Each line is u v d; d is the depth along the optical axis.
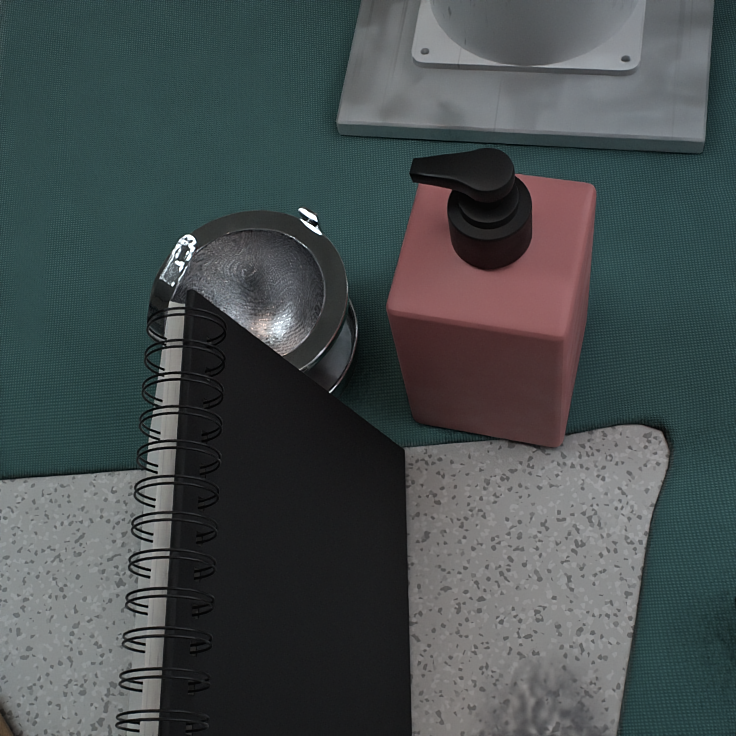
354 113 0.687
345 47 0.727
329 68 0.722
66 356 0.660
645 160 0.663
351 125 0.687
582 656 0.555
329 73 0.721
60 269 0.686
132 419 0.639
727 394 0.597
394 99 0.687
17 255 0.694
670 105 0.659
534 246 0.499
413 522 0.594
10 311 0.678
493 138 0.676
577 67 0.672
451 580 0.578
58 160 0.720
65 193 0.709
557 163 0.670
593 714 0.543
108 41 0.756
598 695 0.546
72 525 0.619
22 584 0.609
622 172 0.661
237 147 0.706
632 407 0.602
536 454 0.600
